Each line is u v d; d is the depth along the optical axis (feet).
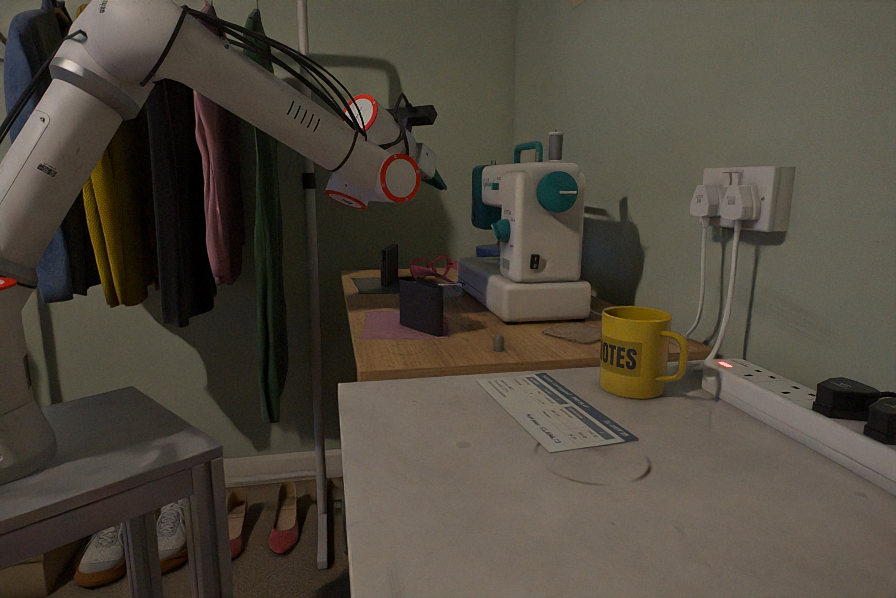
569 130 4.717
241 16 5.381
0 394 2.070
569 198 3.196
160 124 3.988
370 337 3.093
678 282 3.323
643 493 1.572
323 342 6.149
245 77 2.497
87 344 5.664
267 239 4.349
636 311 2.423
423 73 5.820
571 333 3.147
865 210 2.157
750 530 1.409
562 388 2.350
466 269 4.202
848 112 2.212
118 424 2.568
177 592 4.621
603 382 2.331
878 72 2.088
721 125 2.919
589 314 3.677
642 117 3.636
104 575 4.655
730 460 1.763
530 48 5.526
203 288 5.209
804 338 2.454
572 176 3.281
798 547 1.345
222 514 2.427
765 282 2.662
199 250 5.148
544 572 1.252
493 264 4.114
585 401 2.226
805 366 2.454
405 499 1.534
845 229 2.242
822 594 1.192
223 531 2.441
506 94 6.035
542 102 5.273
